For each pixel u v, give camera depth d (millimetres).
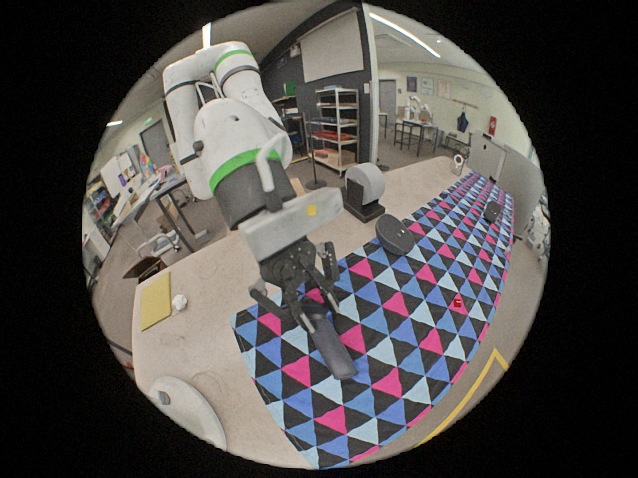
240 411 142
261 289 194
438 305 246
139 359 156
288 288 197
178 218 2001
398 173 648
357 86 1484
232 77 247
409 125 2778
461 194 510
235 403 153
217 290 322
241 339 243
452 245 342
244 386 180
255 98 266
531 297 511
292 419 140
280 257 204
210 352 219
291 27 1314
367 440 98
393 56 2644
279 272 201
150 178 1436
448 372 149
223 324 264
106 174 1541
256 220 120
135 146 2384
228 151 154
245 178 160
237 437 98
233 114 155
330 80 1751
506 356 355
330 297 228
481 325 183
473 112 2227
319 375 196
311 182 2158
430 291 271
